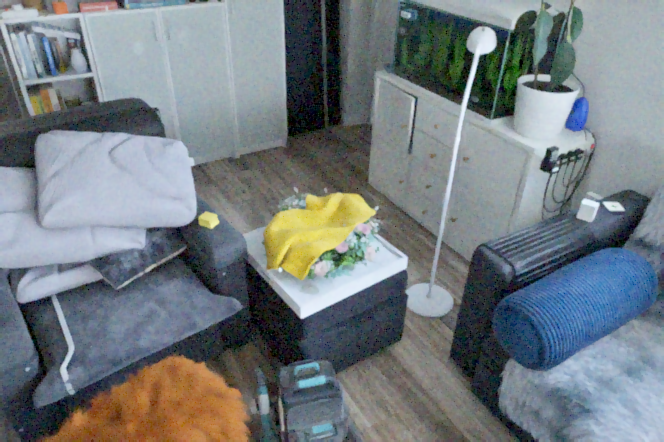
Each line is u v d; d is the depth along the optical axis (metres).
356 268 1.935
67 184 1.680
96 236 1.721
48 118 1.981
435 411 1.935
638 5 1.988
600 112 2.243
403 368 2.104
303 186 3.352
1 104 3.000
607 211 1.979
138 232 1.839
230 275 1.895
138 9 2.857
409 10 2.546
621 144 2.200
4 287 1.610
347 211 2.010
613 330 1.619
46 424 1.669
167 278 1.852
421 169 2.829
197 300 1.798
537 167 2.141
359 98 4.141
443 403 1.966
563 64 2.048
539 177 2.239
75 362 1.562
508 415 1.687
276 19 3.289
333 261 1.865
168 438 1.394
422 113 2.690
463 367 1.995
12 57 2.673
